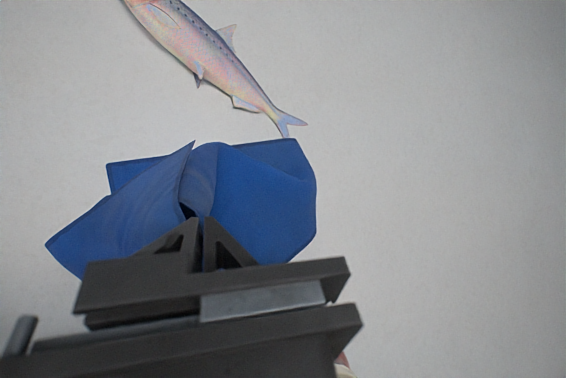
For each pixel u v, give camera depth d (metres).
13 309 0.242
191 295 0.089
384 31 0.411
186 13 0.285
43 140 0.261
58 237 0.242
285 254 0.327
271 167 0.314
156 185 0.187
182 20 0.280
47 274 0.253
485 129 0.464
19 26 0.263
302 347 0.085
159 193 0.174
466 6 0.477
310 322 0.087
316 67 0.367
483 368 0.414
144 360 0.075
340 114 0.372
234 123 0.323
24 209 0.251
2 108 0.253
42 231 0.254
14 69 0.259
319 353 0.085
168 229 0.153
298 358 0.083
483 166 0.454
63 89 0.270
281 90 0.347
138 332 0.086
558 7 0.571
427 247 0.400
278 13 0.355
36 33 0.267
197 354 0.078
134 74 0.292
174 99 0.303
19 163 0.253
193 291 0.089
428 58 0.436
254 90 0.319
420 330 0.383
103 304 0.083
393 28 0.417
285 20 0.358
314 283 0.099
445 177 0.424
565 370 0.474
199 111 0.311
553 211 0.503
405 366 0.369
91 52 0.281
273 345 0.085
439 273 0.403
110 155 0.278
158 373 0.076
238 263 0.127
